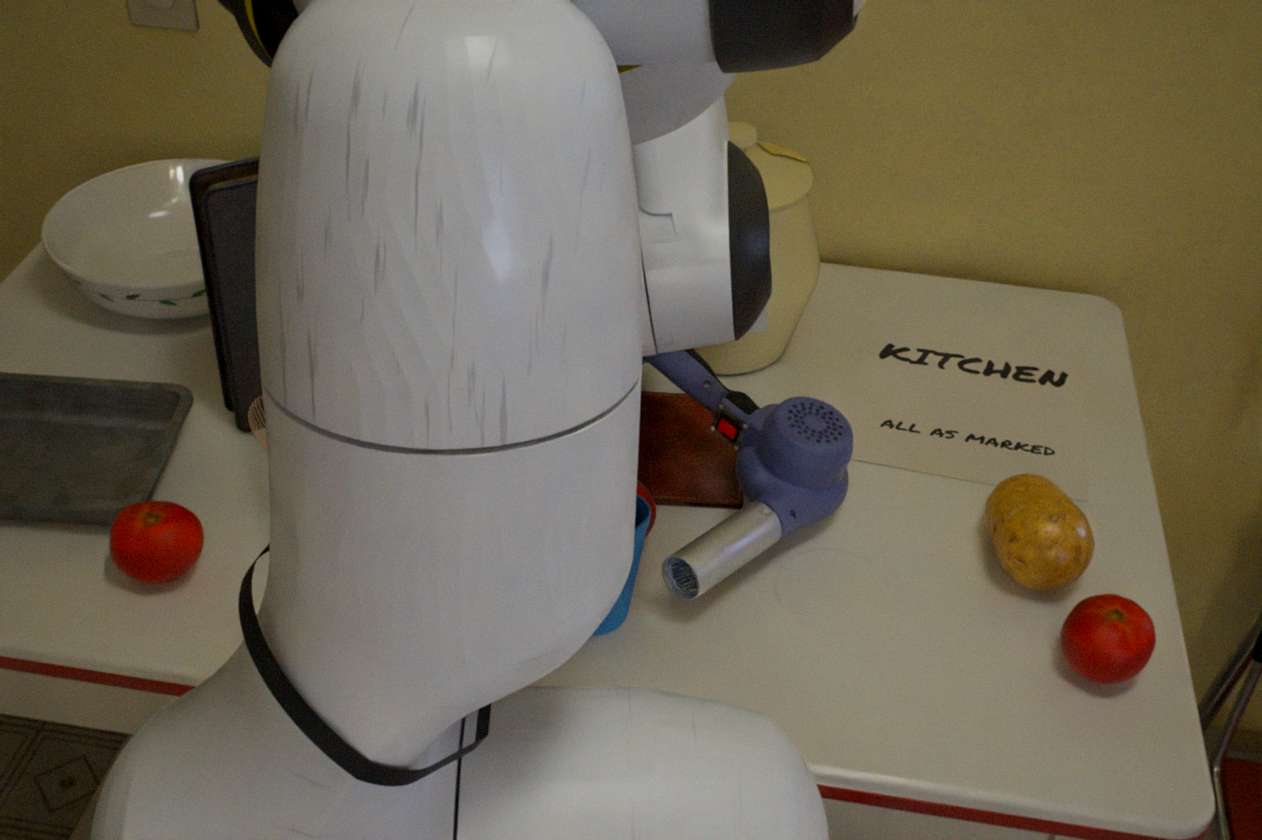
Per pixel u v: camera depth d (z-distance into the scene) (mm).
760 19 398
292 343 378
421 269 354
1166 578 1111
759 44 408
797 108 1392
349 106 346
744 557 1046
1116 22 1293
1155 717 1001
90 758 1923
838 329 1362
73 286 1370
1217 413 1520
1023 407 1275
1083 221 1414
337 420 378
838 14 404
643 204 776
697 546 1027
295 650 429
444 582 396
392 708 418
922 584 1095
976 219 1432
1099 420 1266
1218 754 1599
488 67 346
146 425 1205
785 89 1382
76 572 1072
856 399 1275
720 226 771
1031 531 1054
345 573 402
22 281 1374
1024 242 1438
